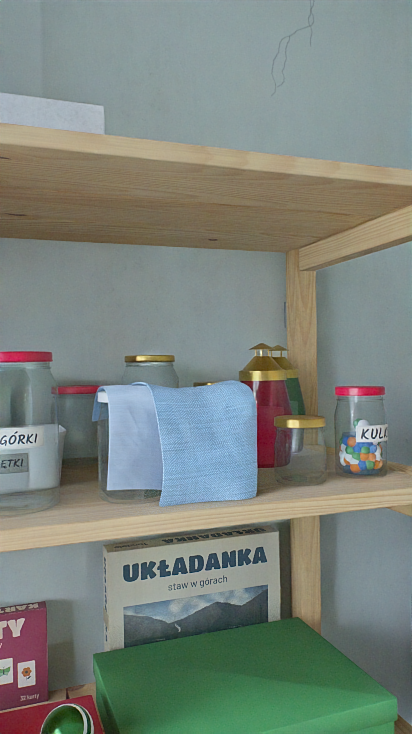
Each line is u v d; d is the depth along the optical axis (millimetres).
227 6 1089
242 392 689
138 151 586
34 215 802
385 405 1208
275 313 1124
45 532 557
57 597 988
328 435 1163
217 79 1083
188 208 780
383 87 1205
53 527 559
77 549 999
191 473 622
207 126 1076
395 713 788
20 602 968
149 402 635
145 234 930
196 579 998
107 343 1015
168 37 1051
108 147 576
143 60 1036
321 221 864
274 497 662
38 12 976
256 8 1109
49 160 590
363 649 1192
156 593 974
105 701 821
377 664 1203
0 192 694
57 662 988
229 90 1091
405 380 1225
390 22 1211
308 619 1079
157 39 1044
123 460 612
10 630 911
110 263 1017
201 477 628
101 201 739
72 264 995
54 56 985
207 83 1076
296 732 737
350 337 1180
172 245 1019
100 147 574
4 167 608
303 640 958
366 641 1194
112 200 736
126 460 614
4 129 544
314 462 889
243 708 772
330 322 1164
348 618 1180
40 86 977
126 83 1026
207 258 1077
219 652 923
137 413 628
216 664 886
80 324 1000
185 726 735
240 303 1099
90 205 757
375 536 1201
